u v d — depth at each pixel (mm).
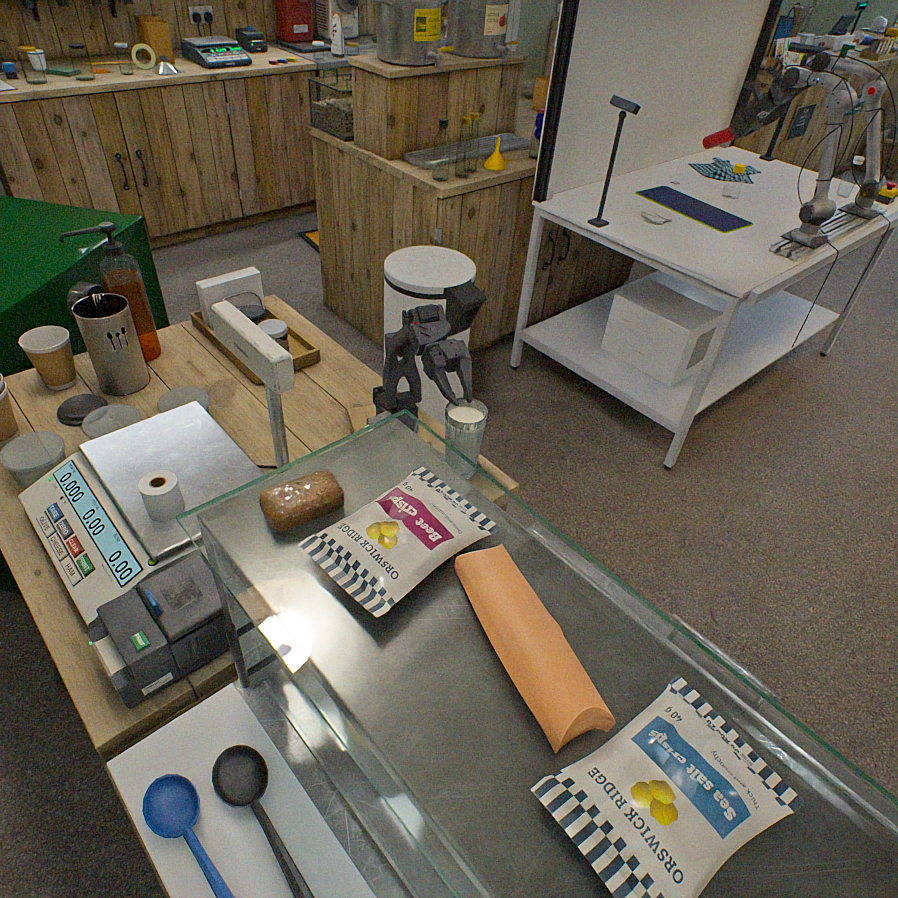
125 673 850
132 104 3339
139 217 1822
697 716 531
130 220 1803
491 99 2800
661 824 455
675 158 3161
